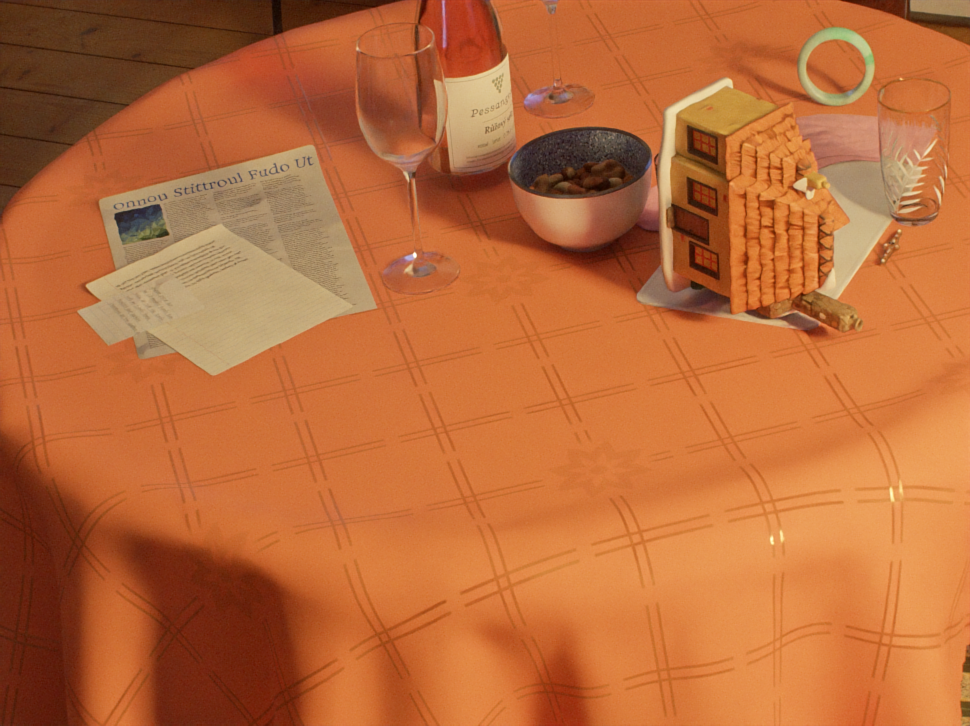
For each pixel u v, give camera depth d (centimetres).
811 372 236.1
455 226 263.2
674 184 240.6
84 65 495.2
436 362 243.5
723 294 241.0
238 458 234.0
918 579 224.1
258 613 225.5
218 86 292.6
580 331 245.3
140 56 495.9
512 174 254.8
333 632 220.4
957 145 266.4
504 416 235.3
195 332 251.6
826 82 280.0
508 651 220.3
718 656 219.6
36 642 250.0
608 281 252.0
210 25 503.8
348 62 294.8
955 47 282.2
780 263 236.7
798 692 226.5
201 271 260.6
